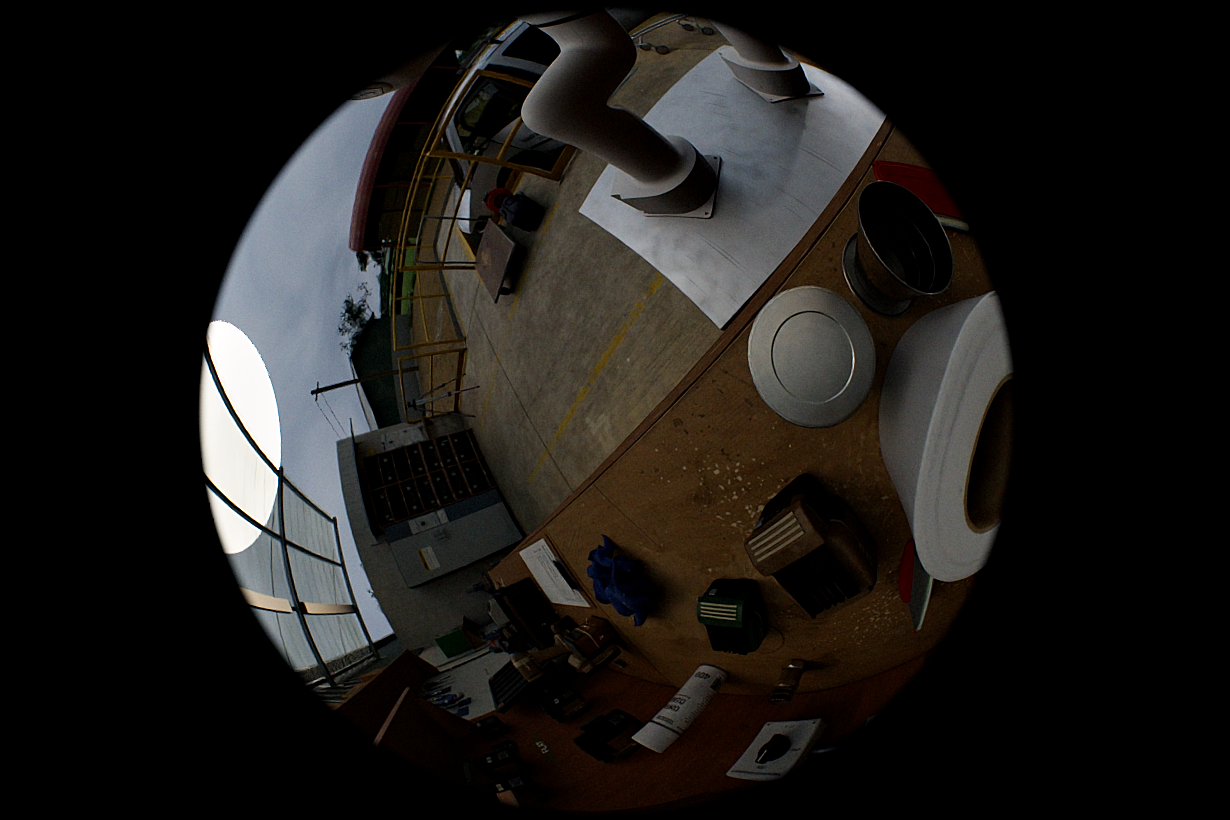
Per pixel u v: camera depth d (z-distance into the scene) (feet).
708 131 0.698
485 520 10.133
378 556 7.203
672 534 0.955
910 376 0.223
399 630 5.521
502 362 8.370
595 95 0.333
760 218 0.773
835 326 0.275
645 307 4.149
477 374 10.514
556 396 6.462
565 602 1.981
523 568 2.638
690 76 0.479
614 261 4.336
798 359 0.335
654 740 0.448
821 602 0.357
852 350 0.263
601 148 0.576
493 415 9.944
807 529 0.392
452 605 7.884
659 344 4.140
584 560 1.505
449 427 13.551
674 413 0.848
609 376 5.070
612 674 1.795
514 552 2.684
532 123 0.405
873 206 0.165
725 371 0.695
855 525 0.395
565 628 1.963
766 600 0.678
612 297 4.578
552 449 7.151
